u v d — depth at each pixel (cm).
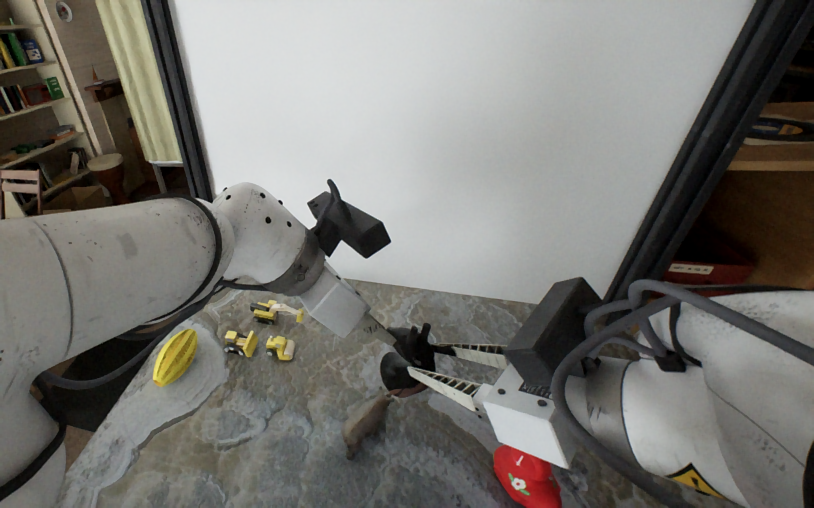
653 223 59.1
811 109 77.1
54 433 17.0
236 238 29.3
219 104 76.9
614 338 25.3
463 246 74.7
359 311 32.2
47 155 308.4
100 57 317.8
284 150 77.3
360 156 72.1
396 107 64.8
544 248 69.0
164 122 202.5
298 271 31.3
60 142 289.0
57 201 277.9
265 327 79.5
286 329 78.2
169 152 212.2
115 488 54.6
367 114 67.2
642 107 52.9
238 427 60.6
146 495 53.3
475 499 48.1
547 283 72.6
